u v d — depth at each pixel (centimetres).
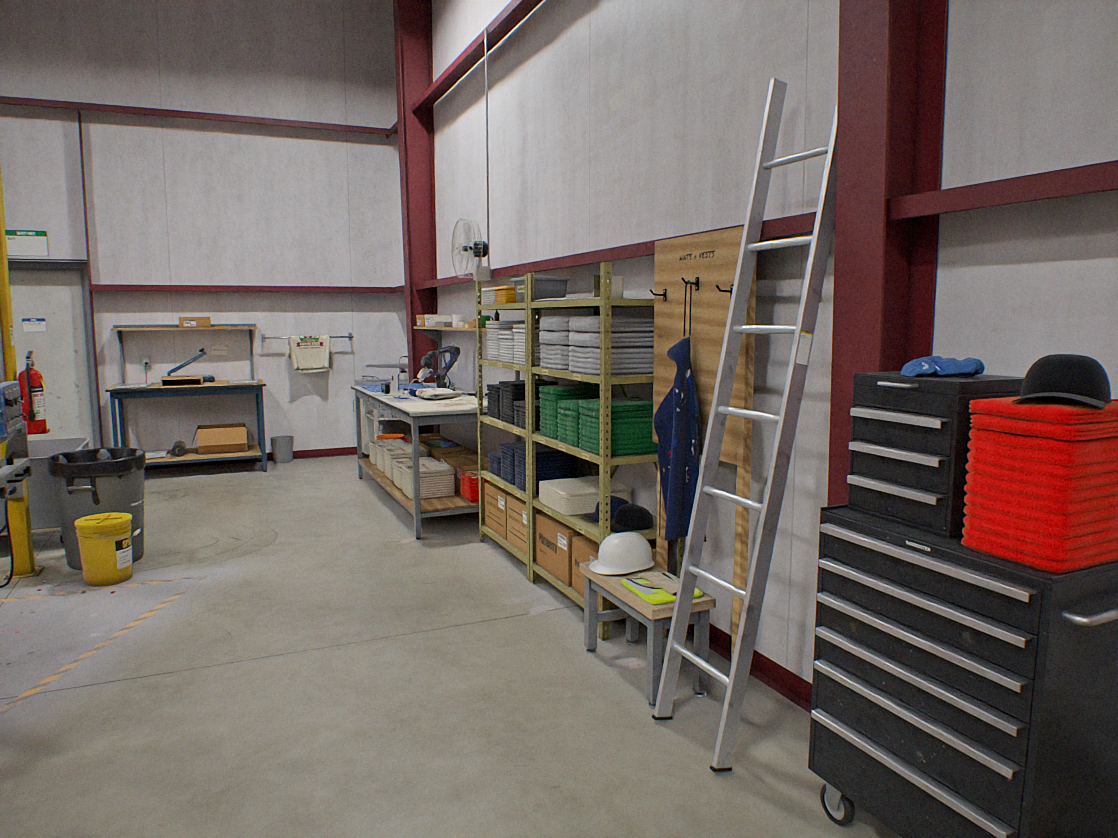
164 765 263.4
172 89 765.3
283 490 695.2
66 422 765.3
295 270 833.3
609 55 425.4
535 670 337.4
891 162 240.6
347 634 376.2
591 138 450.5
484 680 328.1
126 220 762.2
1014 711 171.1
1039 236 210.5
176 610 406.5
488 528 523.2
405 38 736.7
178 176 776.7
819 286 252.5
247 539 539.5
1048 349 210.0
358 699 311.3
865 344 239.0
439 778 257.2
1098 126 194.2
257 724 291.4
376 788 251.4
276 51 800.3
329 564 484.4
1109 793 181.1
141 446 790.9
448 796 247.3
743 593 261.0
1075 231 201.3
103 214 753.4
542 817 236.6
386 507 631.8
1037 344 212.8
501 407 491.8
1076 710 171.0
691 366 321.9
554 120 495.9
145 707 303.4
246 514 609.2
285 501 653.0
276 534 552.3
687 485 331.1
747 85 320.1
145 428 790.6
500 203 593.7
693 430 321.6
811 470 298.5
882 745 208.1
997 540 177.6
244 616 398.7
